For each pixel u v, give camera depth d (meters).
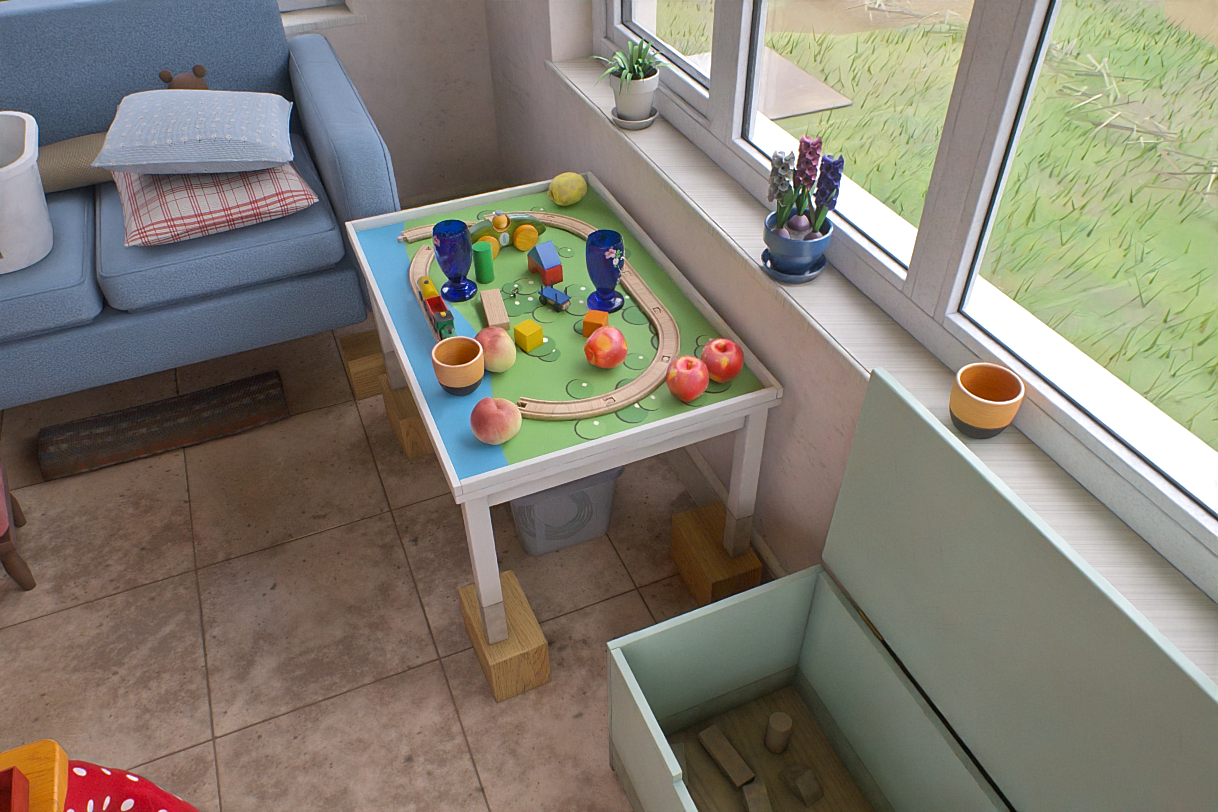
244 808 1.642
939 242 1.318
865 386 1.372
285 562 2.069
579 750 1.717
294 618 1.953
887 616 1.393
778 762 1.639
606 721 1.761
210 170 1.964
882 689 1.427
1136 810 1.012
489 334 1.620
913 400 1.221
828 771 1.625
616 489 2.225
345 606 1.974
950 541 1.203
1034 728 1.138
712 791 1.600
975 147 1.202
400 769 1.694
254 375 2.489
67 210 2.183
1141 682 0.960
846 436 1.486
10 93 2.262
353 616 1.954
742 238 1.670
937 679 1.309
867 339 1.434
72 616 1.965
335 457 2.324
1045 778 1.142
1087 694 1.038
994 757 1.229
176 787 1.674
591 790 1.658
